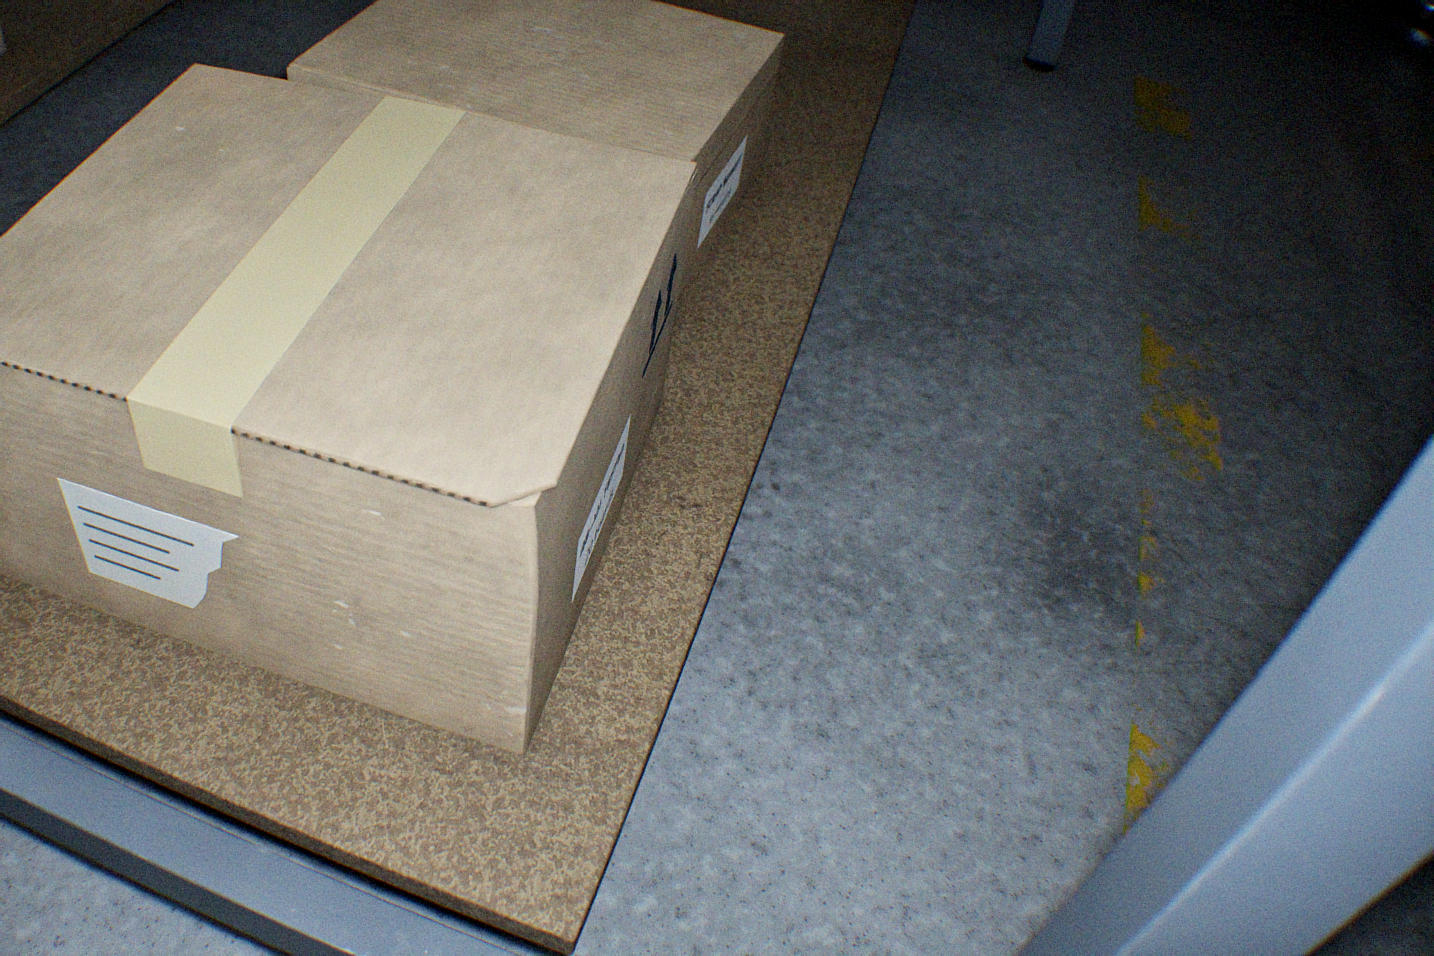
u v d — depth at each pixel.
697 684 0.815
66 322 0.509
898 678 0.824
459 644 0.514
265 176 0.595
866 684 0.819
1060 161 1.342
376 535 0.483
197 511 0.513
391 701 0.566
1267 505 0.958
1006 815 0.748
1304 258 1.235
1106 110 1.444
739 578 0.883
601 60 0.802
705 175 0.765
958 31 1.576
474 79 0.774
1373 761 0.209
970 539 0.919
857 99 1.026
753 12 1.142
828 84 1.043
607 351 0.508
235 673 0.584
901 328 1.102
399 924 0.516
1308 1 1.803
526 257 0.553
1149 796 0.757
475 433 0.470
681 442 0.713
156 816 0.546
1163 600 0.880
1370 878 0.230
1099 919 0.308
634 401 0.611
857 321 1.106
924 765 0.774
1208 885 0.252
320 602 0.528
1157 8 1.703
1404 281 1.219
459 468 0.456
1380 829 0.220
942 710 0.805
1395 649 0.195
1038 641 0.850
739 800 0.753
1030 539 0.921
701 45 0.827
